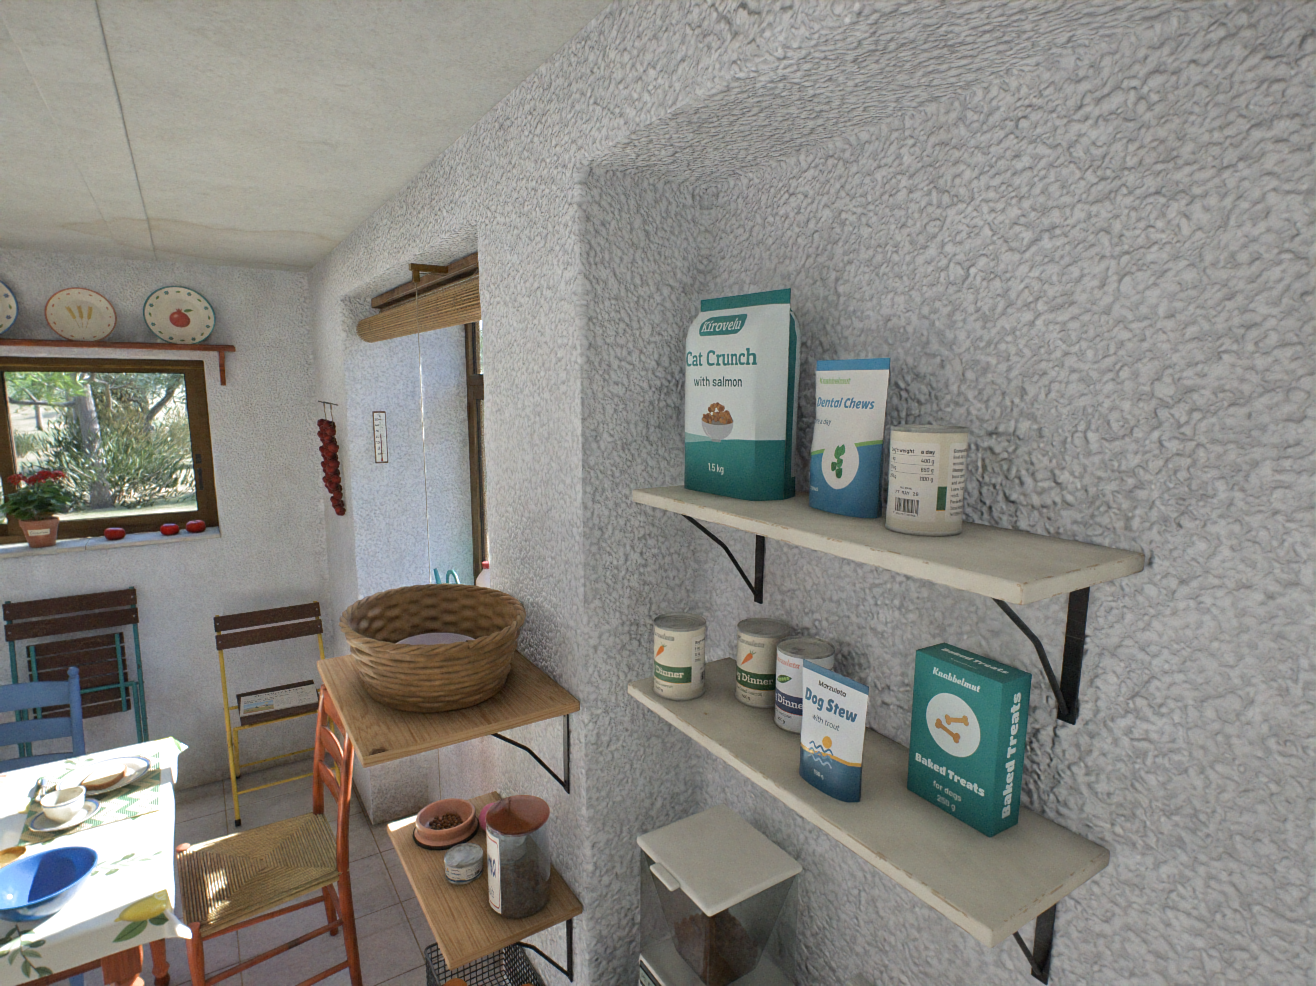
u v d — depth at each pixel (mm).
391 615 1371
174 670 3218
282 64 1130
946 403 842
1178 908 679
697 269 1192
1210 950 660
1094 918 747
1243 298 599
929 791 803
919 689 804
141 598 3114
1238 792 631
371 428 2820
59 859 1567
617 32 935
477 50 1077
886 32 656
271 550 3365
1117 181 671
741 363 946
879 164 892
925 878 680
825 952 1096
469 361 2952
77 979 2118
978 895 658
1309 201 560
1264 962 626
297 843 2203
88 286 2873
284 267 3147
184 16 983
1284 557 591
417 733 1081
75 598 2961
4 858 1645
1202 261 621
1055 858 710
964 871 690
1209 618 638
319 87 1218
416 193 1749
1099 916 743
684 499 968
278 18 987
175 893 2629
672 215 1151
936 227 834
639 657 1238
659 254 1148
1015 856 713
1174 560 658
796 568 1077
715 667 1184
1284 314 578
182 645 3222
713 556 1252
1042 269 736
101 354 2925
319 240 2538
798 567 1074
